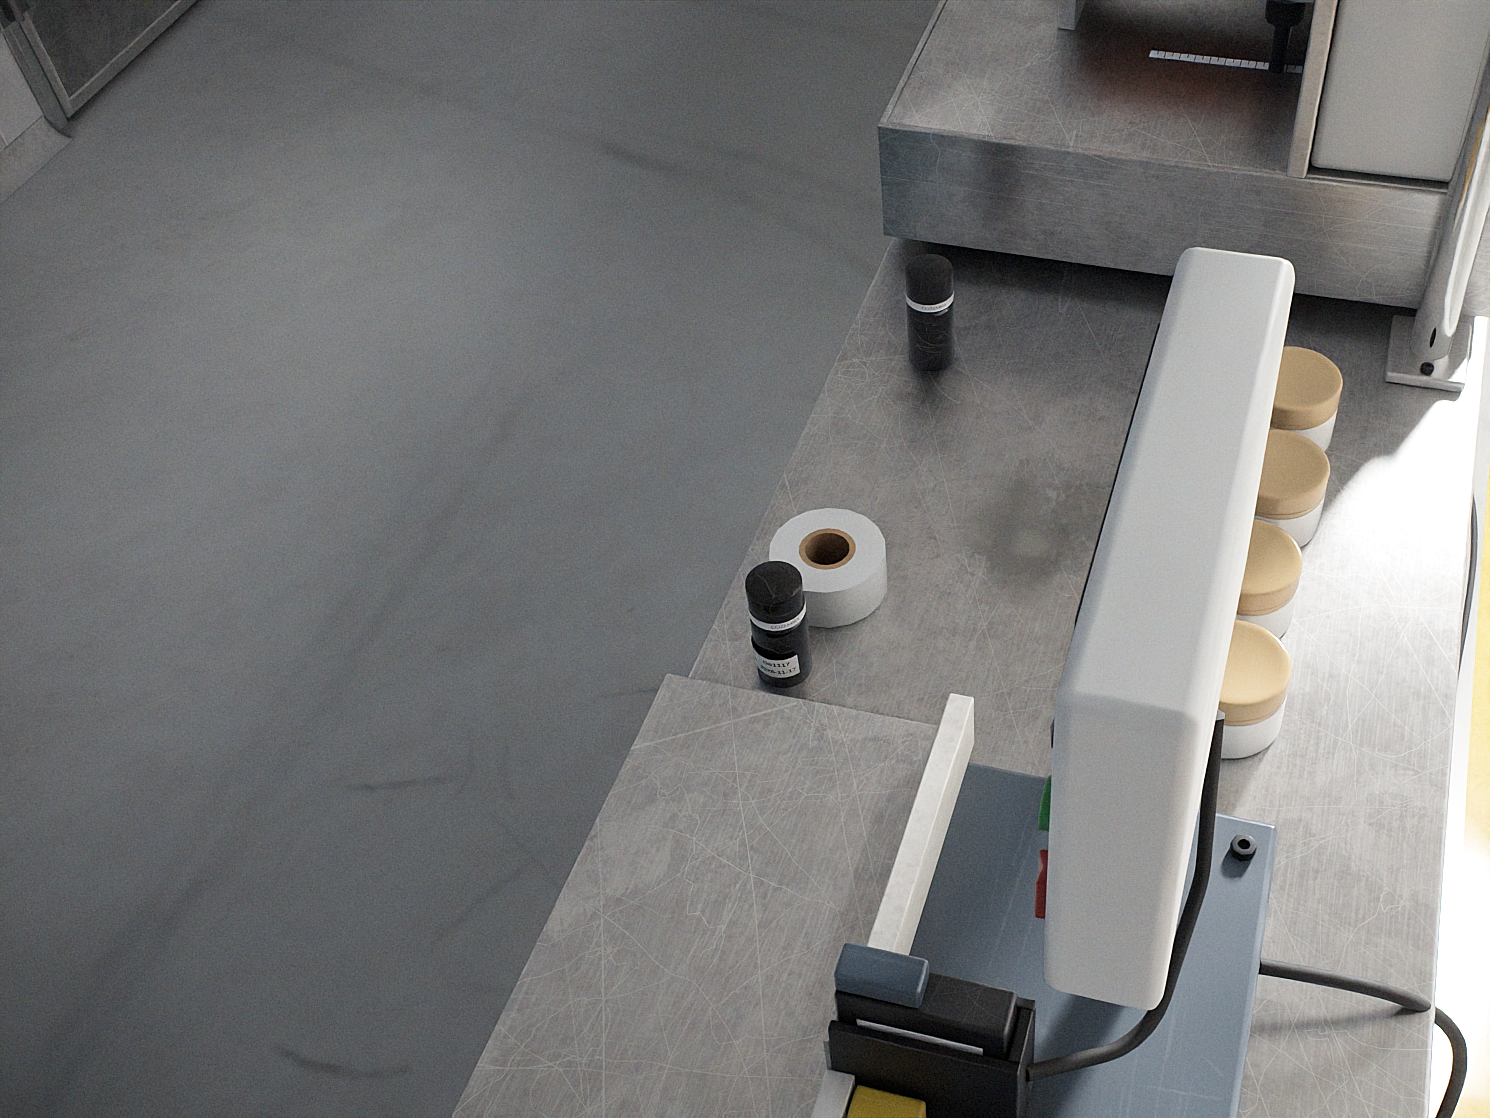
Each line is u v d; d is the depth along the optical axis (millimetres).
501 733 1904
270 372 2324
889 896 735
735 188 2598
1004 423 1052
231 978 1709
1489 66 928
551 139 2691
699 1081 710
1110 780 471
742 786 809
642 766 818
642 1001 735
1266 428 584
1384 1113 750
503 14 2941
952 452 1035
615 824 796
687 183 2609
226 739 1907
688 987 739
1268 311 561
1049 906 530
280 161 2655
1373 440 1035
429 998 1687
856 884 771
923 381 1080
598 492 2160
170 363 2338
